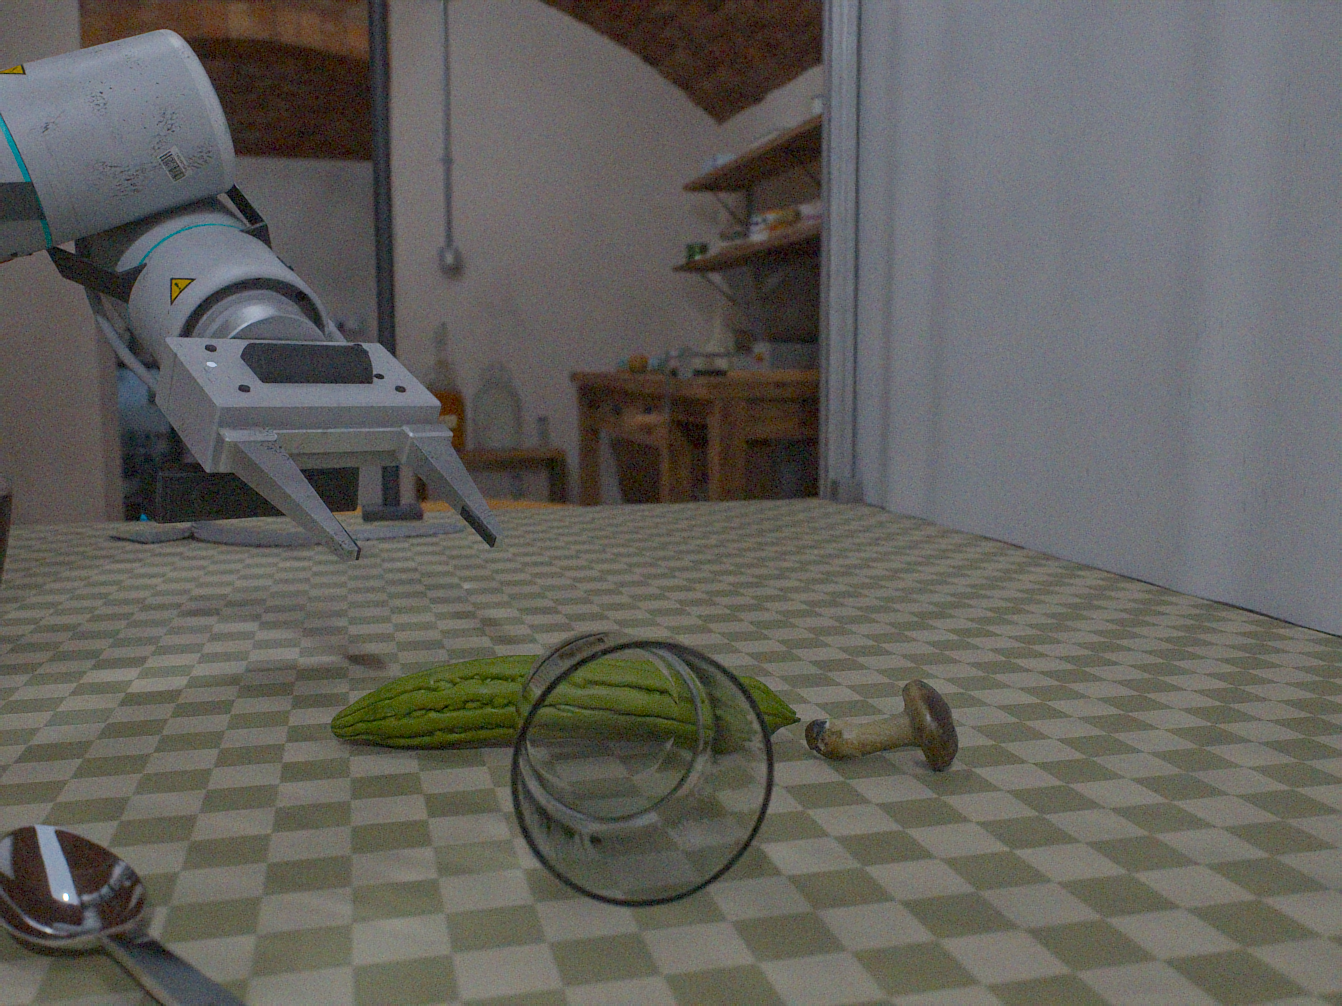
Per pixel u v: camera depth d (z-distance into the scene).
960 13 1.160
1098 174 0.960
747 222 4.366
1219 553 0.844
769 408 2.800
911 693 0.505
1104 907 0.378
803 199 3.854
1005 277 1.104
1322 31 0.741
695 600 0.856
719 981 0.334
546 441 4.557
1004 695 0.614
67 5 4.143
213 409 0.635
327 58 4.464
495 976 0.338
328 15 4.338
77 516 4.318
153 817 0.455
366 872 0.406
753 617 0.800
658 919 0.371
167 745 0.540
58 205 0.714
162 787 0.487
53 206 0.713
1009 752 0.526
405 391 0.713
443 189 4.492
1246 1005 0.321
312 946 0.355
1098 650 0.707
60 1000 0.326
